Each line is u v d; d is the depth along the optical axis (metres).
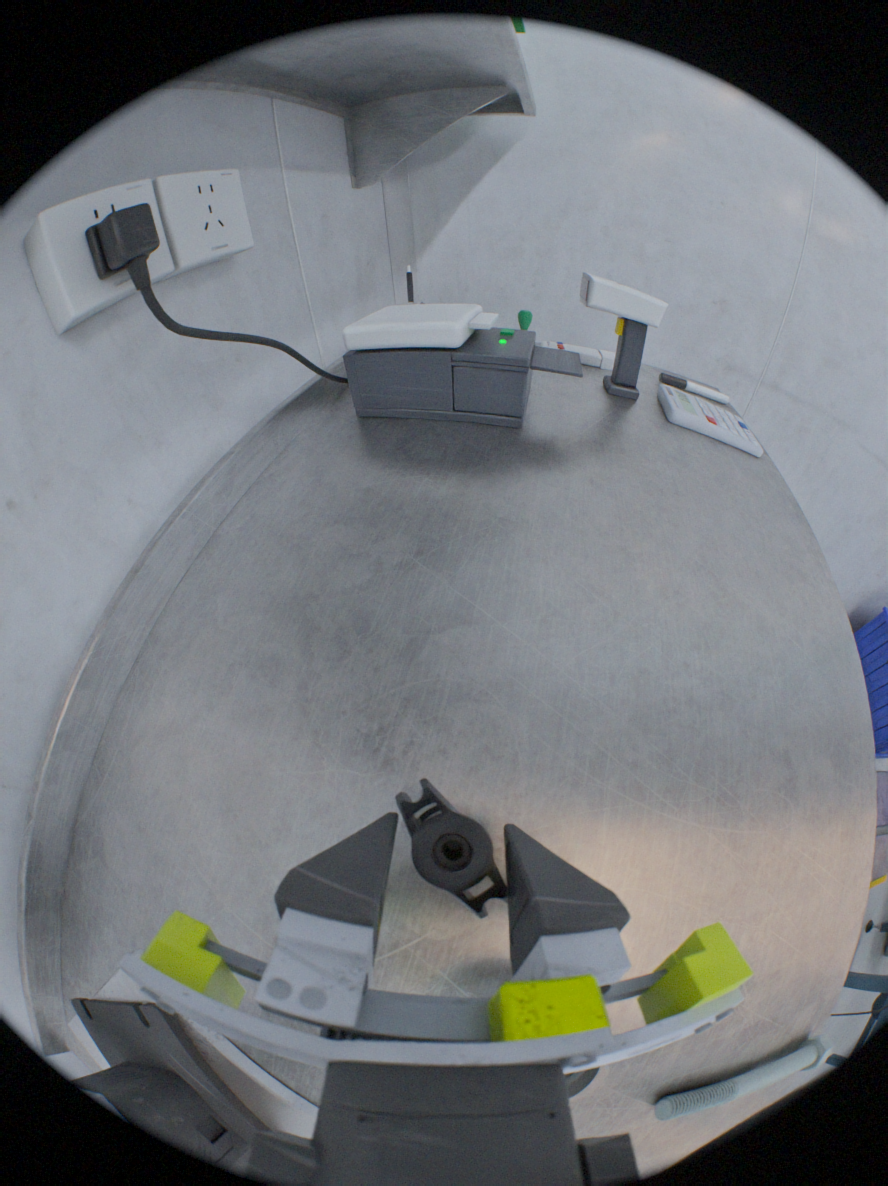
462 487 0.260
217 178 0.074
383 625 0.199
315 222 0.214
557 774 0.151
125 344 0.124
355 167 0.190
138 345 0.134
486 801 0.147
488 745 0.161
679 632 0.187
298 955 0.051
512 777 0.152
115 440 0.152
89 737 0.148
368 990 0.053
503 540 0.229
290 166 0.127
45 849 0.089
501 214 0.303
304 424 0.331
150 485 0.195
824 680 0.156
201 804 0.144
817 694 0.152
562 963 0.053
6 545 0.090
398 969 0.103
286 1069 0.057
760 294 0.250
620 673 0.176
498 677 0.179
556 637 0.190
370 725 0.168
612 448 0.290
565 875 0.085
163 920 0.102
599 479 0.263
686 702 0.164
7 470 0.078
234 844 0.134
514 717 0.168
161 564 0.204
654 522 0.236
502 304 0.452
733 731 0.151
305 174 0.150
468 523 0.238
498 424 0.307
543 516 0.240
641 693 0.169
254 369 0.256
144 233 0.059
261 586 0.219
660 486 0.260
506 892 0.096
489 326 0.245
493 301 0.450
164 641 0.199
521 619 0.197
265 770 0.156
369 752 0.161
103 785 0.142
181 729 0.166
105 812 0.132
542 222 0.301
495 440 0.296
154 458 0.191
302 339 0.300
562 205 0.264
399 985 0.098
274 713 0.172
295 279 0.243
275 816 0.143
